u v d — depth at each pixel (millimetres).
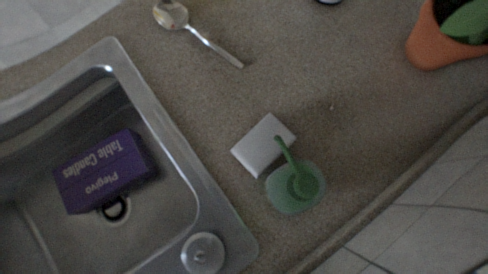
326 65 479
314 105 462
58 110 505
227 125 455
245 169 438
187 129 453
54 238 570
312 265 372
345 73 476
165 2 491
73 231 574
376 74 475
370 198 427
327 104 463
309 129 453
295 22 499
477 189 253
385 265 249
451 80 474
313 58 483
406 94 467
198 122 456
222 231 413
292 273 377
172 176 603
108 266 558
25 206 587
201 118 458
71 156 613
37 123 497
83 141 621
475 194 248
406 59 483
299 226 418
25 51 1489
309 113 459
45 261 553
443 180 319
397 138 449
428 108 461
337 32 495
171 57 484
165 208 587
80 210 530
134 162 538
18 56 1481
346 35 493
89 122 604
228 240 410
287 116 458
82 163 537
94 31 498
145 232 575
